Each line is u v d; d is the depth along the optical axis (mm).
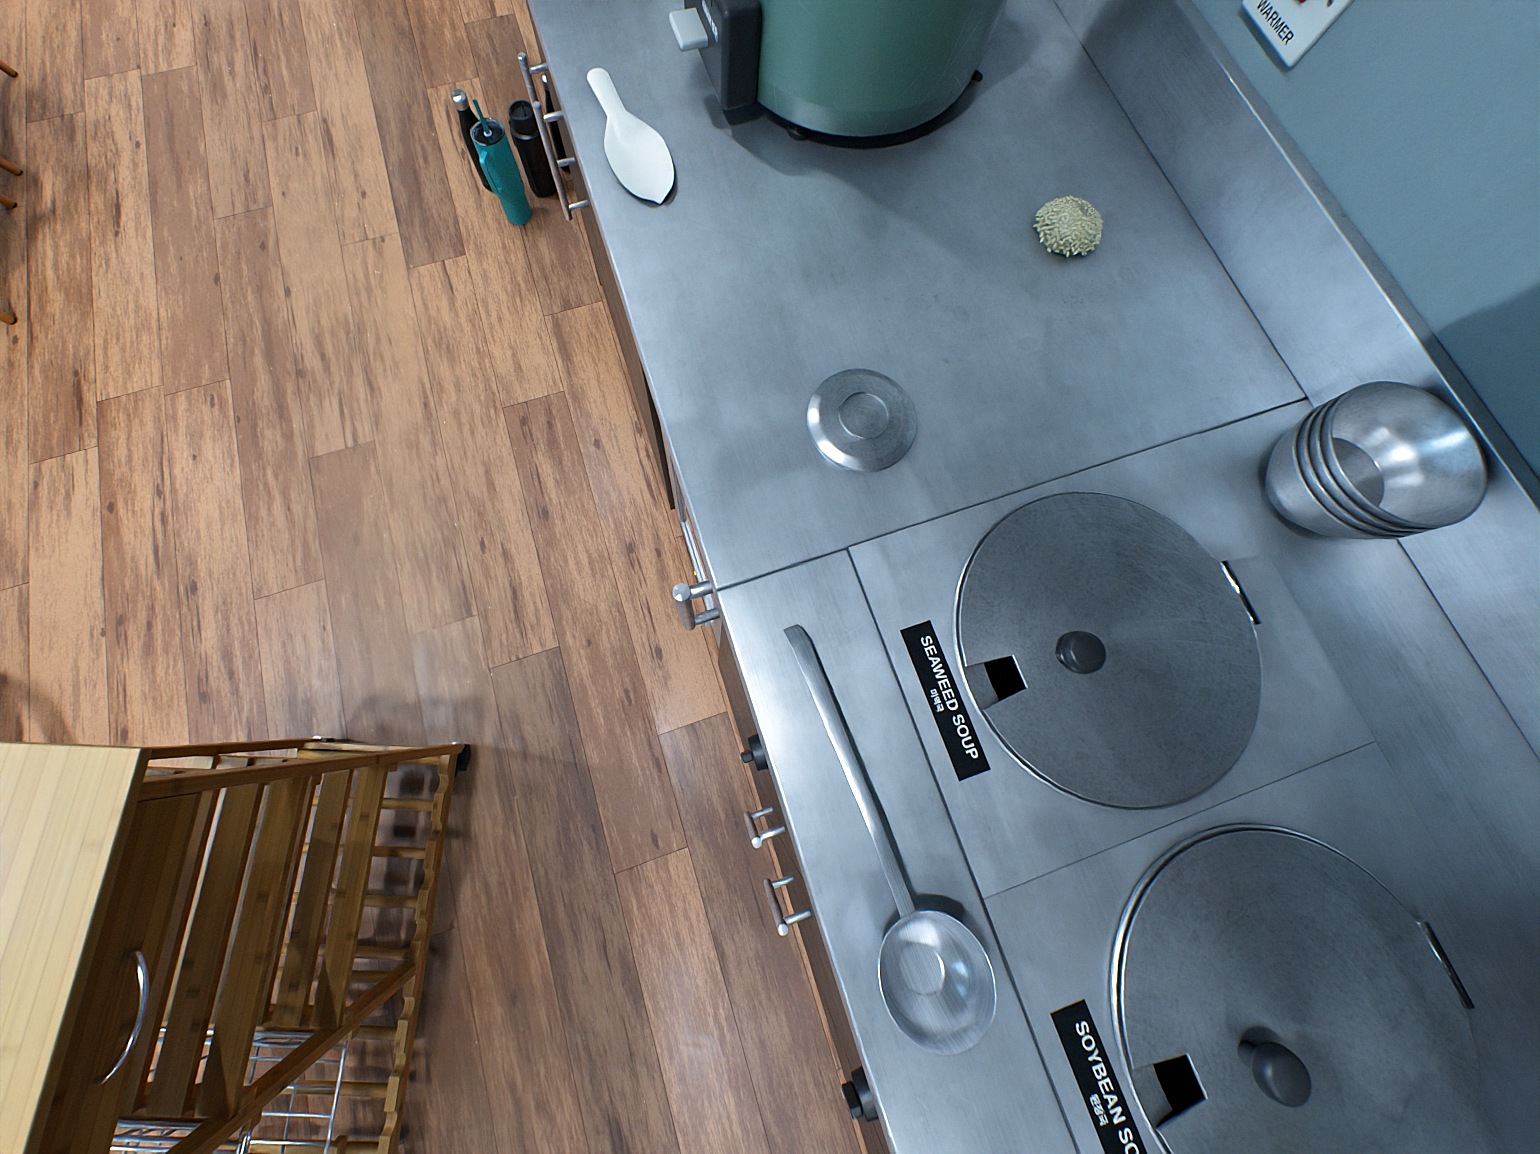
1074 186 617
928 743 461
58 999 476
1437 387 464
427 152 1751
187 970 705
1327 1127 392
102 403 1511
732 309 567
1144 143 634
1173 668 471
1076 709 461
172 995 866
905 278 581
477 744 1309
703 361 551
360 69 1833
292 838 750
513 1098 1137
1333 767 462
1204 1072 399
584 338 1592
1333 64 482
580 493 1473
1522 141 401
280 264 1635
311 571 1405
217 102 1785
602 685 1349
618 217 593
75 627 1359
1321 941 421
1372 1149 389
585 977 1194
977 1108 401
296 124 1769
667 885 1242
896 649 480
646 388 843
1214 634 480
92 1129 514
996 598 484
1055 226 577
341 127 1770
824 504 516
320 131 1764
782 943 1218
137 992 550
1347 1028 407
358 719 1318
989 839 443
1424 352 466
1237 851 436
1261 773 460
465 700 1334
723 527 508
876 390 535
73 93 1783
